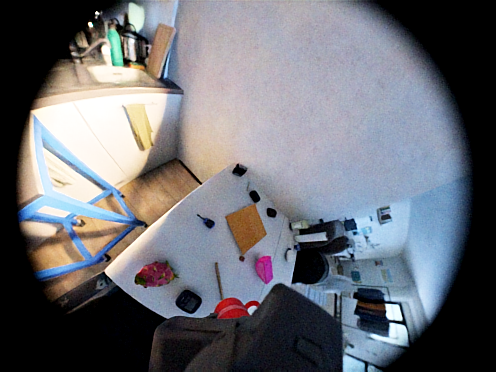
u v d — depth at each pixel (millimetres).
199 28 184
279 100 327
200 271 274
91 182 305
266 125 427
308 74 216
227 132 553
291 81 258
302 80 239
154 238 240
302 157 438
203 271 279
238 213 476
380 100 140
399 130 143
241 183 600
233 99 405
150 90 309
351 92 182
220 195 477
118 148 382
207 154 769
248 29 165
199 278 259
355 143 271
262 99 354
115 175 462
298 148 422
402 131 137
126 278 137
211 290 256
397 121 135
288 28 130
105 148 304
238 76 318
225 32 188
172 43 250
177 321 57
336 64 152
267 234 534
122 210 552
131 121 334
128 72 255
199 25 173
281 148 465
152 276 148
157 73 332
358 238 1975
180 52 287
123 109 272
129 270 152
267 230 548
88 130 179
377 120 179
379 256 1788
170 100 464
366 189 331
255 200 576
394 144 175
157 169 904
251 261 401
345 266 2670
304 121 335
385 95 122
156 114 463
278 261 484
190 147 823
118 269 135
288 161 490
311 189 514
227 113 470
